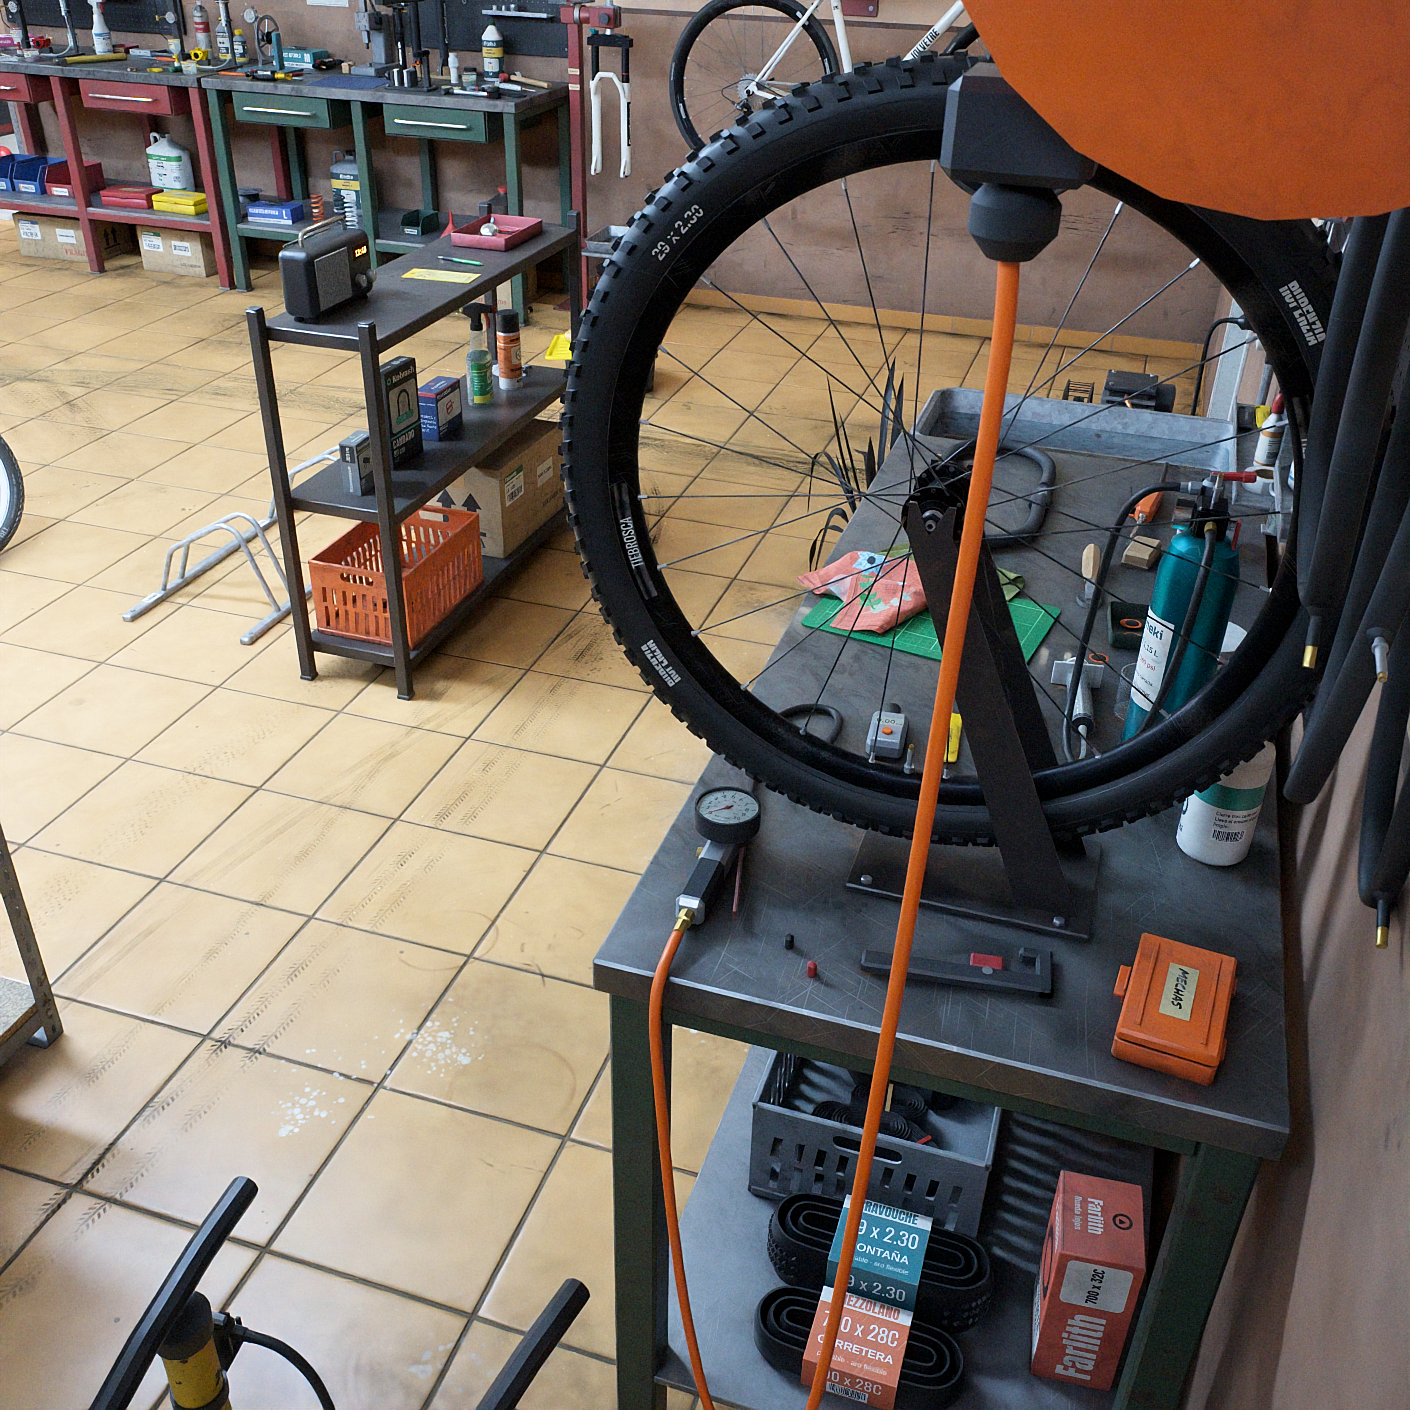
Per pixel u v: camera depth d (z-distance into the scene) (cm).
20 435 481.6
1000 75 62.9
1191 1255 125.8
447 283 334.1
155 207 642.1
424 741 323.7
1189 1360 132.8
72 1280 201.5
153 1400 186.4
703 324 611.4
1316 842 138.5
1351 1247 97.8
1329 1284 101.8
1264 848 146.6
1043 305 590.7
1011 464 237.3
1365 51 53.8
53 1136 223.6
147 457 467.2
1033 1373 163.9
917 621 187.5
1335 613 115.2
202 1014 247.3
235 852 286.9
